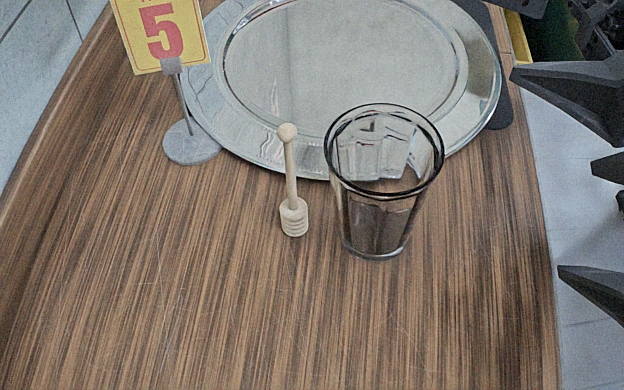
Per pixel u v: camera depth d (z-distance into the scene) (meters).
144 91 0.508
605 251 0.501
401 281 0.379
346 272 0.385
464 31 0.532
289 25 0.553
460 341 0.349
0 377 0.341
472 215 0.409
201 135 0.459
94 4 0.486
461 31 0.532
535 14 0.365
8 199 0.362
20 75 0.381
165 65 0.391
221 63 0.511
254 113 0.474
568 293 0.477
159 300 0.377
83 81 0.456
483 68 0.497
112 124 0.484
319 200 0.423
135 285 0.385
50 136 0.411
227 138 0.453
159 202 0.429
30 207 0.388
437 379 0.335
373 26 0.548
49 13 0.410
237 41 0.540
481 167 0.436
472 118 0.458
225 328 0.363
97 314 0.371
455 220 0.407
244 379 0.341
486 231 0.400
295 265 0.390
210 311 0.371
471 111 0.463
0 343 0.348
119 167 0.453
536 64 0.276
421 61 0.513
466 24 0.540
